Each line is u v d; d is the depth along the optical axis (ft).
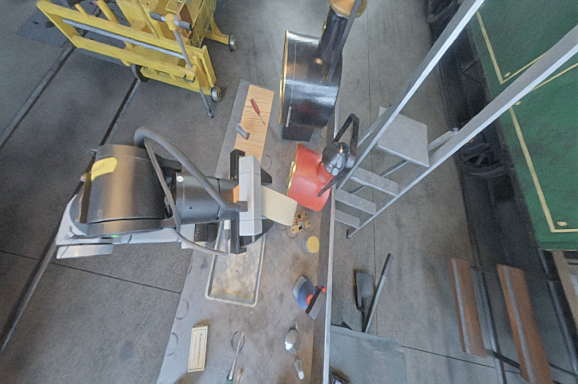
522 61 4.216
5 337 3.678
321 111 1.841
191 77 3.865
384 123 2.511
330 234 1.957
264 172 0.970
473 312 4.334
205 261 2.069
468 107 7.200
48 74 5.586
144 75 5.690
